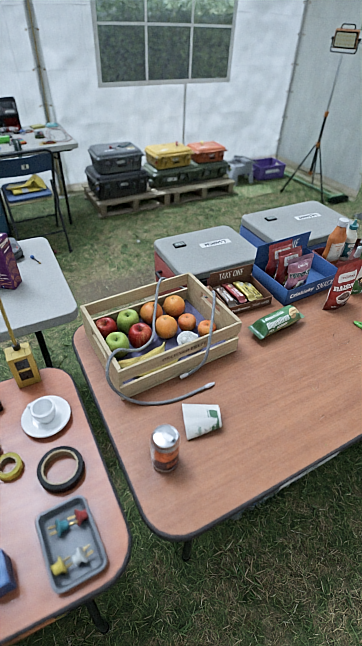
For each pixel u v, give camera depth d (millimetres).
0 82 2925
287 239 1375
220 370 1049
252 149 4538
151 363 924
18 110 3113
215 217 3469
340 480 1542
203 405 904
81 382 1912
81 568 662
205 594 1220
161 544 1327
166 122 3808
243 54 3720
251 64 3829
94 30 2999
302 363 1078
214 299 1086
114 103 3449
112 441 869
